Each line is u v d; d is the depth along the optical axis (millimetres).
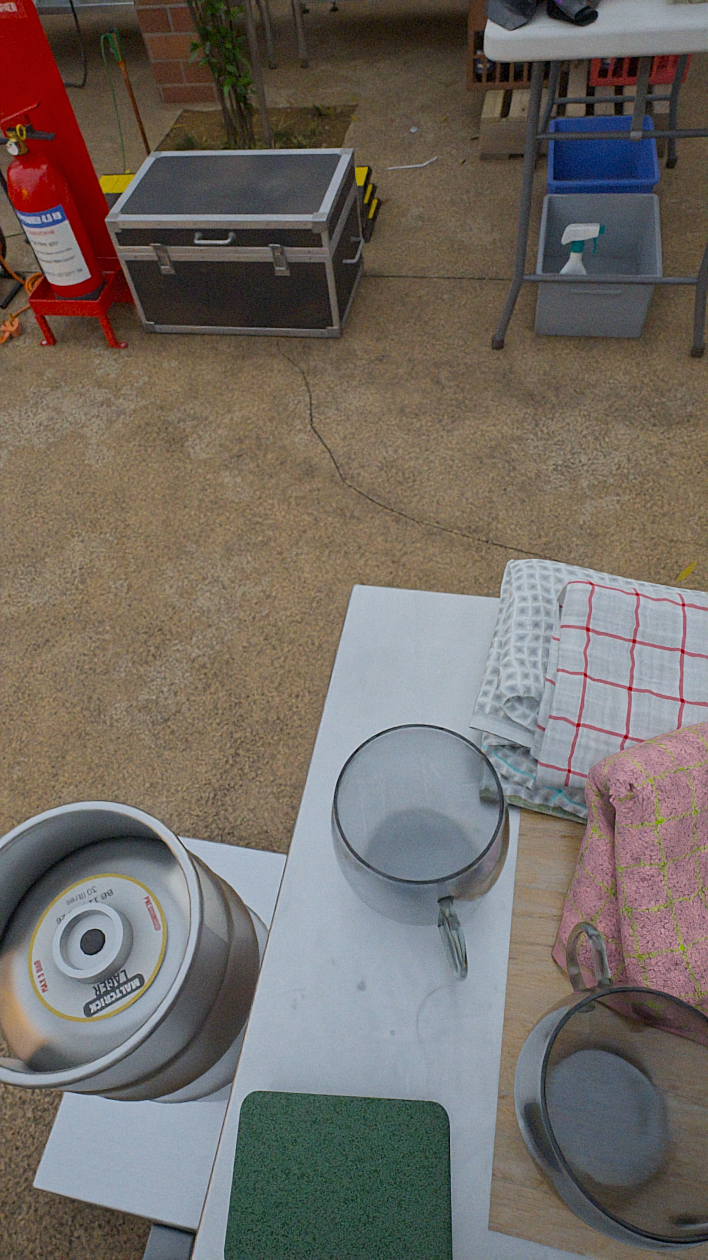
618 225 2100
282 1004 391
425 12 3381
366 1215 314
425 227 2374
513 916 404
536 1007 378
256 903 1172
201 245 1926
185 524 1751
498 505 1690
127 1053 574
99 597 1654
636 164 2379
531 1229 330
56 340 2215
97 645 1581
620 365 1916
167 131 2957
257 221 1842
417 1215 312
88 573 1696
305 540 1688
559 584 464
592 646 417
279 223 1836
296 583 1622
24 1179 1065
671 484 1676
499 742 430
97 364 2137
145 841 767
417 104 2873
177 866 741
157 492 1820
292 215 1833
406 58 3123
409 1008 384
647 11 1326
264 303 2036
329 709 487
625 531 1614
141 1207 969
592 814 387
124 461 1895
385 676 497
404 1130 329
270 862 1207
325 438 1868
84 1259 1009
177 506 1787
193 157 2064
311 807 451
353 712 484
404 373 1980
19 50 1764
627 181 2073
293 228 1840
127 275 2041
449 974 392
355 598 535
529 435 1805
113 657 1560
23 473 1908
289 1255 309
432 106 2851
